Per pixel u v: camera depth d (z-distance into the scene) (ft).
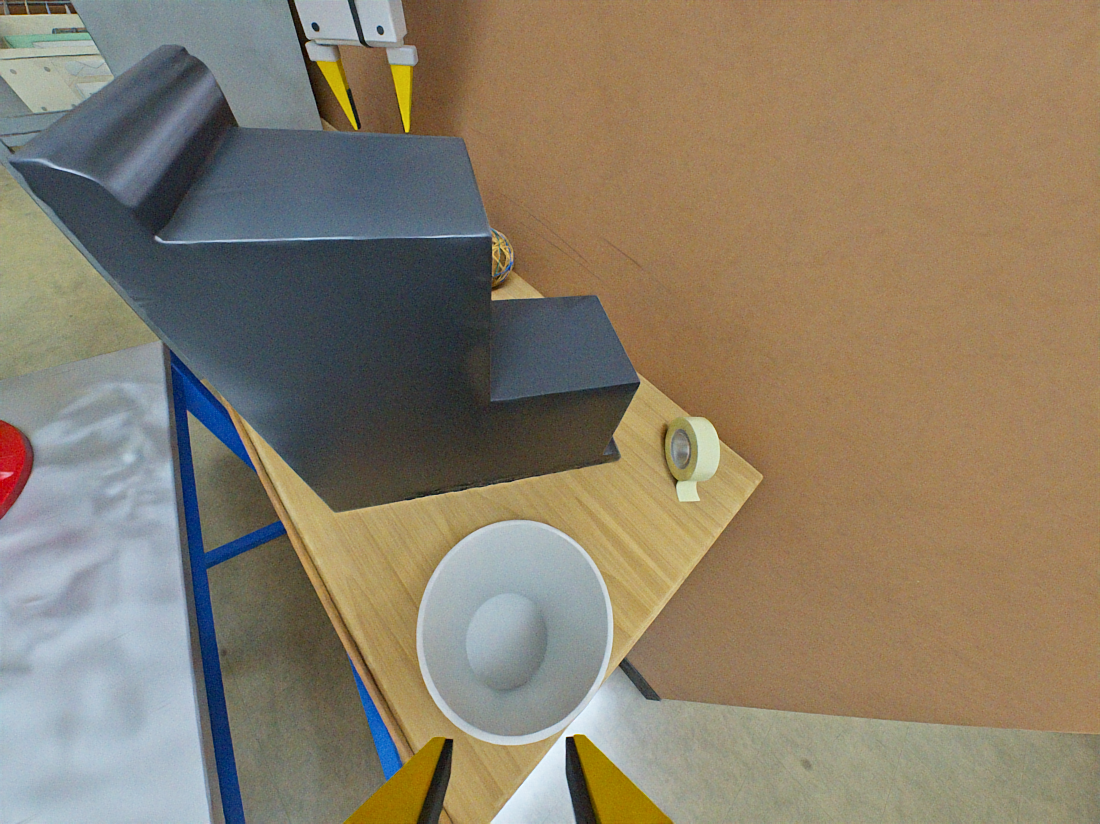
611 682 3.157
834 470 0.952
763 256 0.837
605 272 1.213
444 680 0.471
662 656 2.427
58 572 1.024
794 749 3.037
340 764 2.606
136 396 1.398
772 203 0.774
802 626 1.312
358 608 0.755
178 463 1.308
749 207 0.810
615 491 1.006
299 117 2.091
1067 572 0.686
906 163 0.601
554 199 1.225
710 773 2.872
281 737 2.643
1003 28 0.470
